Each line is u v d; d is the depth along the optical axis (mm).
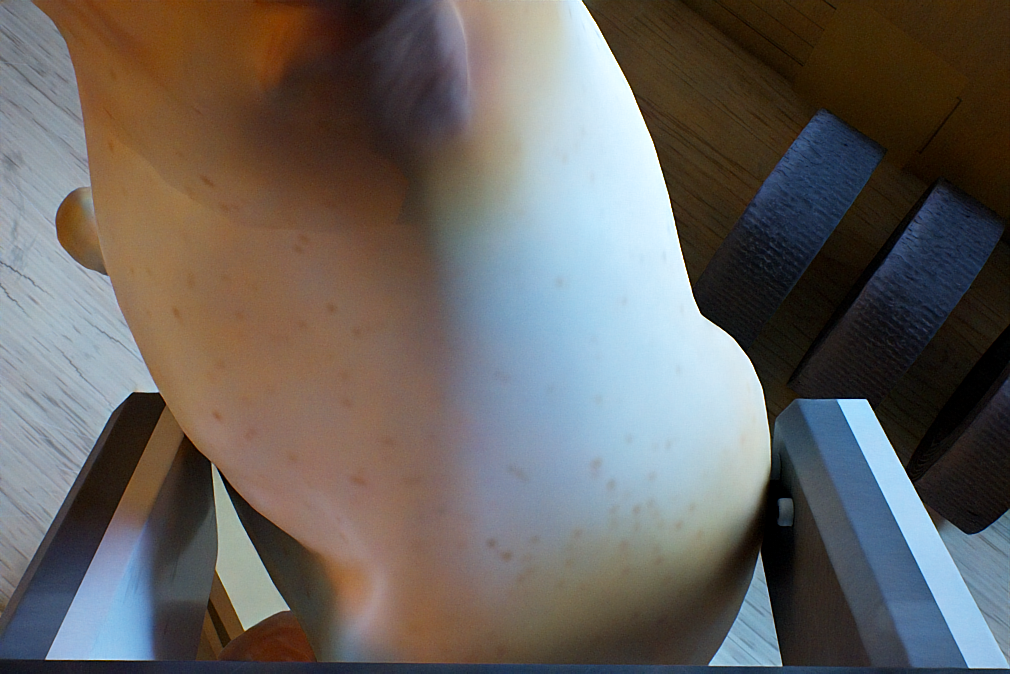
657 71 545
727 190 531
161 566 137
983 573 489
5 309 479
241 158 110
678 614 142
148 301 128
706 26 556
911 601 120
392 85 101
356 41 94
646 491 133
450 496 128
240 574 324
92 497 135
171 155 116
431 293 119
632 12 554
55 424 467
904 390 510
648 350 132
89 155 130
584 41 126
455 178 113
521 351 124
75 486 139
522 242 120
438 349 122
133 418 150
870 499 136
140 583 129
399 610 131
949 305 433
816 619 136
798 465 146
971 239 441
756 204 439
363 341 122
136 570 127
